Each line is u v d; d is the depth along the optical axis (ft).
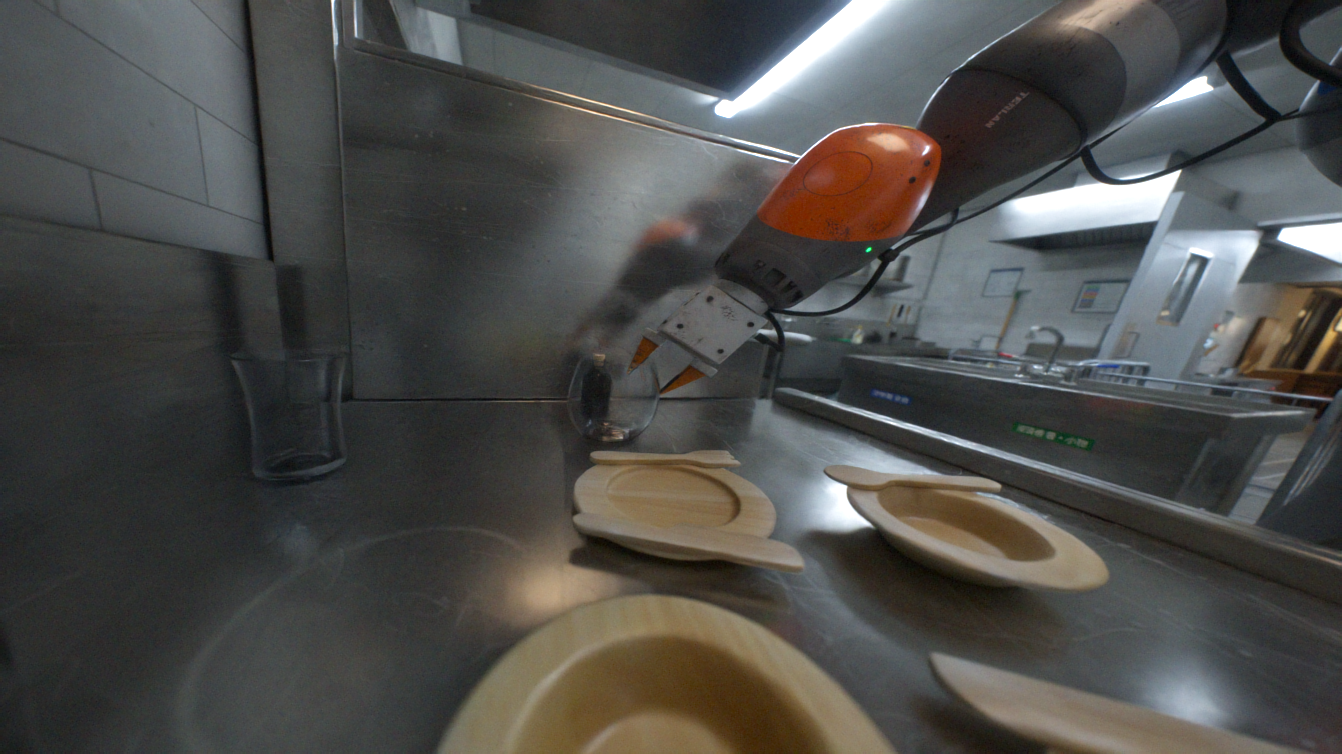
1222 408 3.226
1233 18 0.869
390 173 1.287
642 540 0.638
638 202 1.577
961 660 0.450
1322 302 17.544
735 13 3.915
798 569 0.593
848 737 0.324
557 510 0.786
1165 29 0.809
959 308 11.905
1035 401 3.390
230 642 0.444
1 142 0.610
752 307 1.127
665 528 0.729
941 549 0.619
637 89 6.790
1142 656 0.526
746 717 0.366
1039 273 10.172
